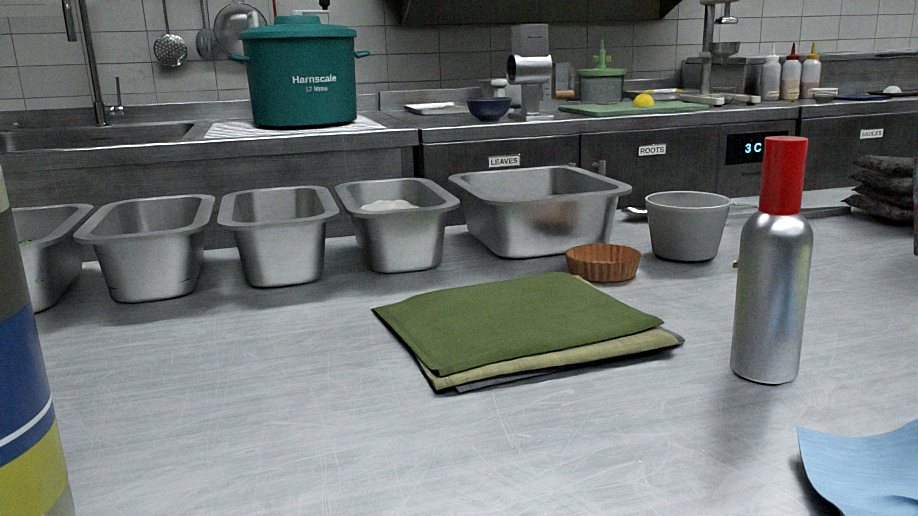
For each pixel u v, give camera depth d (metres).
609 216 0.697
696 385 0.425
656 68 2.820
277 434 0.385
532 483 0.334
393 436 0.379
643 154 2.110
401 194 0.782
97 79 2.228
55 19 2.209
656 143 2.114
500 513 0.313
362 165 1.893
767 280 0.406
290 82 1.957
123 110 2.273
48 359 0.493
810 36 2.977
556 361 0.442
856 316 0.522
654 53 2.800
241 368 0.468
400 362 0.470
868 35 3.055
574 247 0.662
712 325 0.514
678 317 0.532
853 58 2.579
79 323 0.559
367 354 0.484
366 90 2.529
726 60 2.317
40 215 0.689
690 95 2.399
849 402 0.399
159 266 0.590
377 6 2.464
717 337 0.493
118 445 0.379
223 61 2.374
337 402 0.418
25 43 2.204
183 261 0.599
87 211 0.666
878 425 0.375
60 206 0.694
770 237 0.400
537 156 2.019
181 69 2.345
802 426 0.376
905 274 0.611
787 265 0.400
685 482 0.331
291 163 1.841
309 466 0.354
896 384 0.418
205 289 0.632
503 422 0.390
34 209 0.686
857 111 2.286
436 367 0.443
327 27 1.963
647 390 0.421
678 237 0.651
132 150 1.722
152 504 0.328
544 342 0.457
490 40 2.606
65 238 0.581
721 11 2.833
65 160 1.687
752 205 0.870
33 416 0.275
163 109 2.344
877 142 2.341
